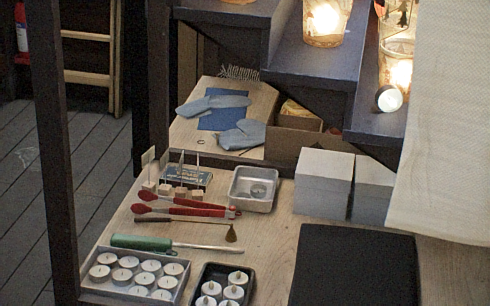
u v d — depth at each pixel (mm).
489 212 382
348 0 1038
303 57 1029
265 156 1760
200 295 1354
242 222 1574
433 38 345
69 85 3815
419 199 391
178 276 1384
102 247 1430
